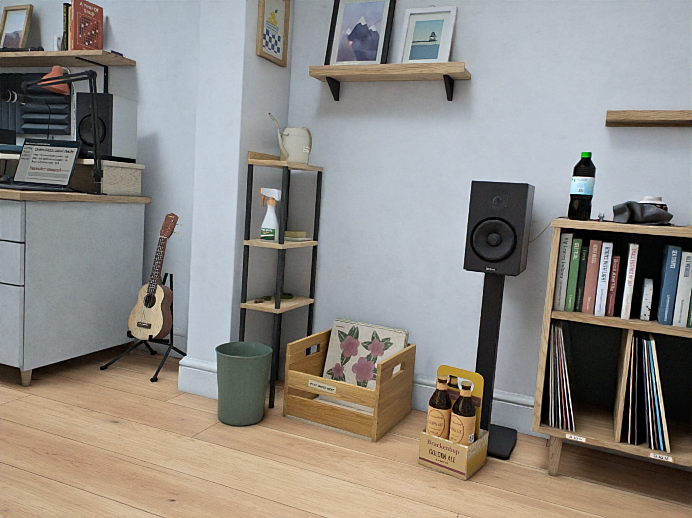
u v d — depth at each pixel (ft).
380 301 7.585
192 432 6.287
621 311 5.597
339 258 7.776
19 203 6.917
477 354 6.479
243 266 7.132
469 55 6.905
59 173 8.019
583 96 6.449
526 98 6.685
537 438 6.810
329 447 6.148
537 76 6.622
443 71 6.632
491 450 6.222
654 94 6.181
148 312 8.162
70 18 8.592
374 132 7.448
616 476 6.003
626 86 6.278
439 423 5.790
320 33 7.648
